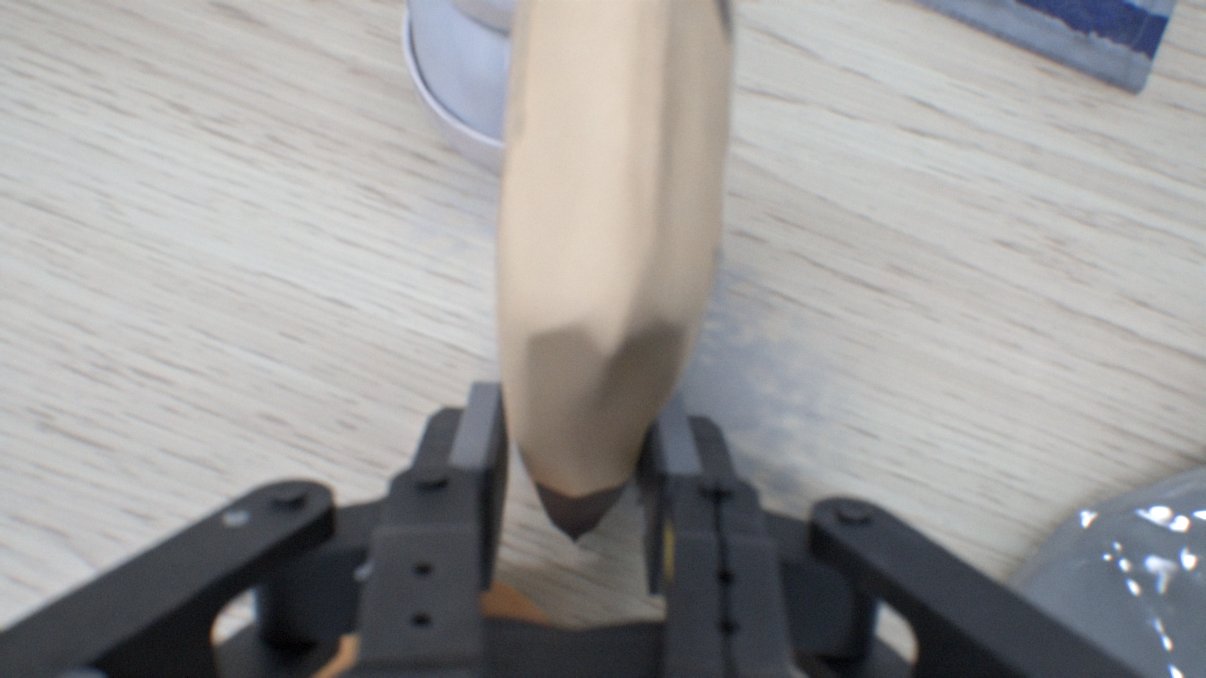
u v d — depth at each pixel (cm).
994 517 23.8
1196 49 28.7
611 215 7.4
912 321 25.2
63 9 25.9
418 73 24.1
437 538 10.7
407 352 23.8
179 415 22.9
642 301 7.3
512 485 23.0
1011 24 27.9
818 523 12.6
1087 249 26.3
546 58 9.0
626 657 9.9
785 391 24.3
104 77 25.4
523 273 8.9
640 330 7.7
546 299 8.2
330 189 24.9
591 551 22.7
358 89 25.9
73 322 23.3
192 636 10.4
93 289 23.6
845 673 12.7
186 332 23.5
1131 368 25.3
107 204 24.3
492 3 18.7
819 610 12.8
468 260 24.7
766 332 24.8
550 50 9.0
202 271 24.0
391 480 13.0
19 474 22.2
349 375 23.5
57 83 25.2
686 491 13.2
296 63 26.0
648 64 6.5
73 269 23.7
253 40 26.1
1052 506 24.0
